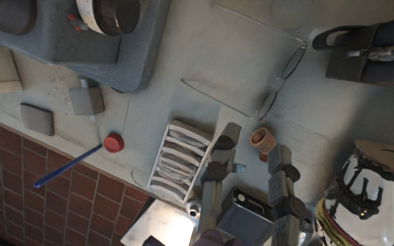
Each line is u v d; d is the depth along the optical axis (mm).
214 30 264
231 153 122
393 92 244
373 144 243
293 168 127
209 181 106
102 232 1759
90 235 1815
